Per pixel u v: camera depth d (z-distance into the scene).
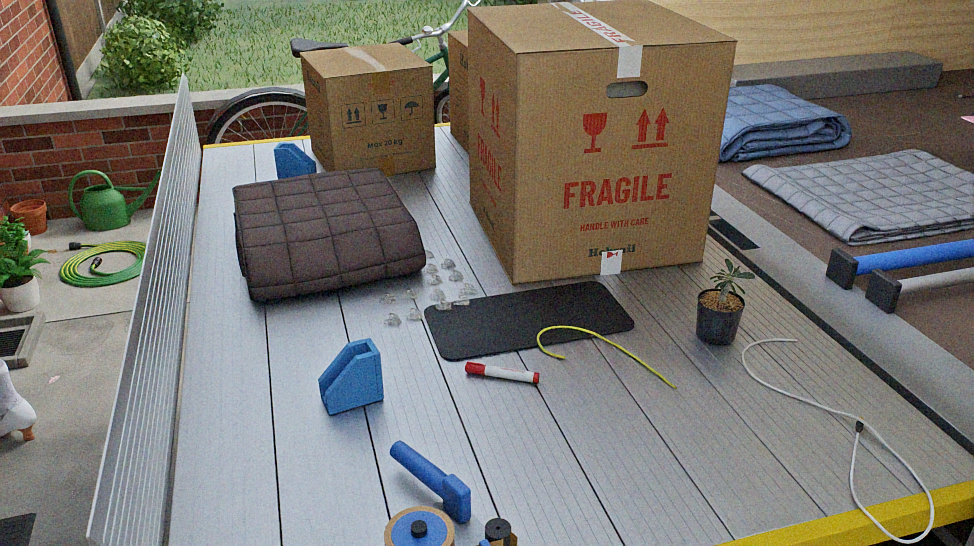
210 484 1.172
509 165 1.591
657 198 1.665
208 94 4.004
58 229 3.895
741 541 1.078
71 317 3.185
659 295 1.654
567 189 1.603
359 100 2.092
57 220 3.986
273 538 1.082
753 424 1.294
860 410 1.326
